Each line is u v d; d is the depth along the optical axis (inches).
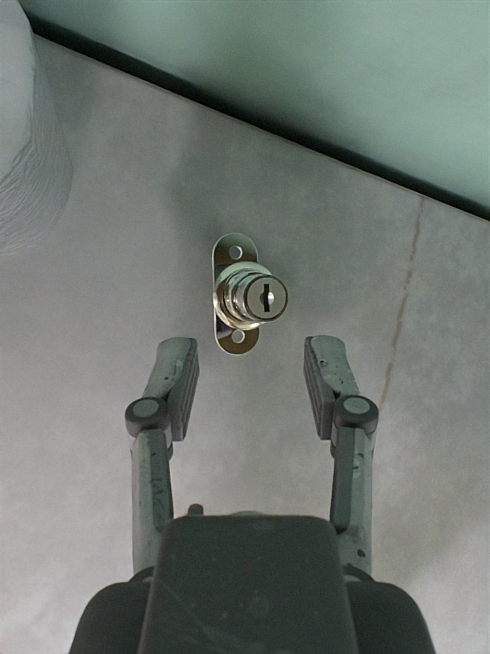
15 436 8.01
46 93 7.71
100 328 8.26
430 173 10.08
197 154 8.50
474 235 10.39
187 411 5.55
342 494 4.02
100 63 7.94
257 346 9.14
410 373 10.21
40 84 7.68
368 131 8.92
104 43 8.36
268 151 8.88
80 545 8.48
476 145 8.37
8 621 8.23
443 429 10.59
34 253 7.86
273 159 8.92
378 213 9.66
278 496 9.54
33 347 7.97
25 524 8.18
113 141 8.07
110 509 8.58
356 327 9.74
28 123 7.67
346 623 1.98
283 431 9.45
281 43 6.93
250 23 6.66
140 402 5.09
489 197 10.53
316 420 5.49
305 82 7.80
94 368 8.29
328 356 5.84
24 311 7.89
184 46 7.73
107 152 8.05
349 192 9.43
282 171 8.99
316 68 7.32
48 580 8.37
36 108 7.69
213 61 7.94
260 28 6.71
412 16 5.70
